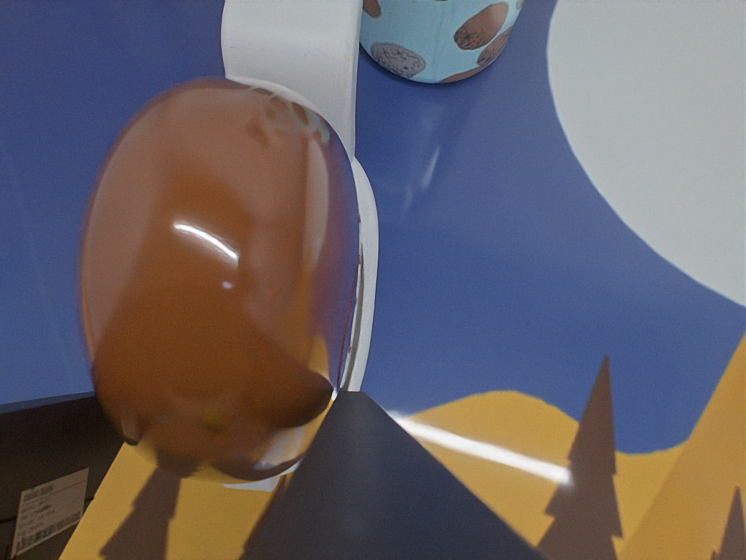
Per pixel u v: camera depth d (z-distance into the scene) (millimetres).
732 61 221
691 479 162
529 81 210
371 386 165
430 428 162
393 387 165
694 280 185
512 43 216
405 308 174
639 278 184
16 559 74
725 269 187
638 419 167
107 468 100
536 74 212
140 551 145
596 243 187
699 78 217
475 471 159
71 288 169
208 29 208
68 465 87
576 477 160
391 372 167
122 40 203
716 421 169
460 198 190
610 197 194
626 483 160
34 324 164
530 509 156
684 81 216
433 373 168
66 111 191
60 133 188
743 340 179
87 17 206
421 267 180
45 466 81
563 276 182
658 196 196
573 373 171
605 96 210
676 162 202
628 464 162
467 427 163
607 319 178
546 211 191
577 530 155
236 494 152
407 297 176
